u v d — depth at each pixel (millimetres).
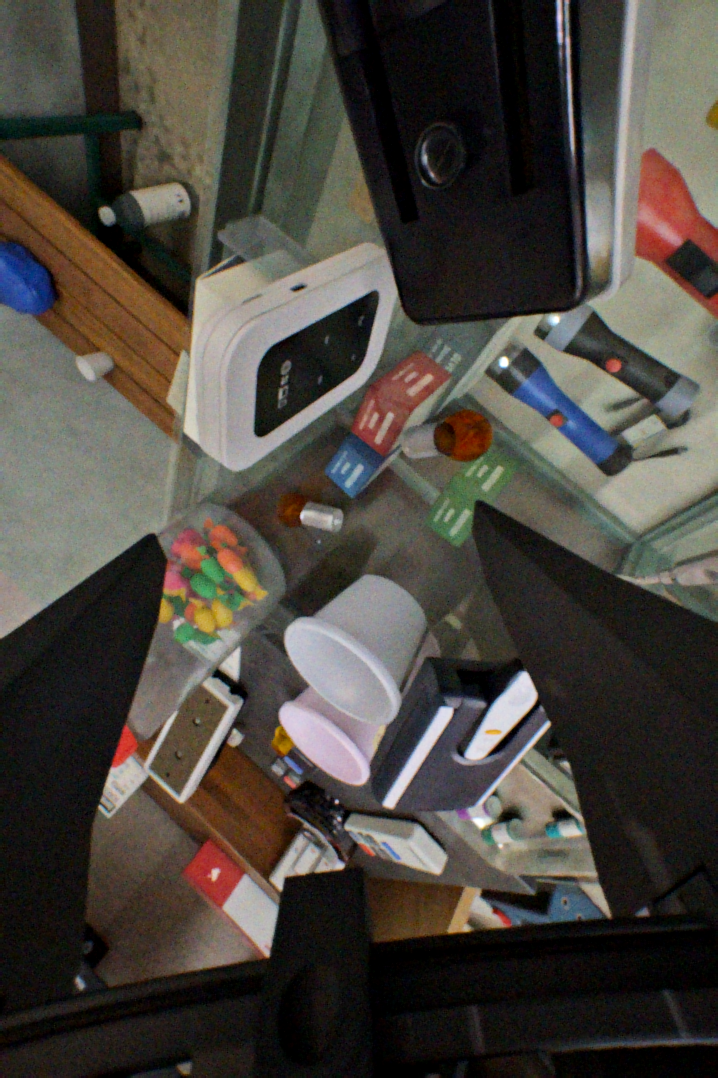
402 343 1324
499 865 452
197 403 170
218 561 398
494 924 966
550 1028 54
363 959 53
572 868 380
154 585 121
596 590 87
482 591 653
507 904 708
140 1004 67
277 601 515
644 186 331
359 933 57
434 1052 53
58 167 1394
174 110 1326
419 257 161
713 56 492
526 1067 906
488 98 125
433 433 232
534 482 801
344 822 672
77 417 1350
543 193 133
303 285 173
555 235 138
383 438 505
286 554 576
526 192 135
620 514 784
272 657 533
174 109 1325
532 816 408
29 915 84
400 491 688
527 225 139
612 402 698
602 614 81
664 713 69
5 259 1168
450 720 268
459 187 141
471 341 595
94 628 97
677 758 69
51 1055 64
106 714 101
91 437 1336
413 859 562
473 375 703
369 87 137
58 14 1199
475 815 428
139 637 113
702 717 63
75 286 1213
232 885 795
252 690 628
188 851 982
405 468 659
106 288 1150
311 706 398
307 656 354
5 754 77
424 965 67
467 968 66
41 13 1177
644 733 75
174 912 935
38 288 1199
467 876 567
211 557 396
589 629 83
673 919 69
